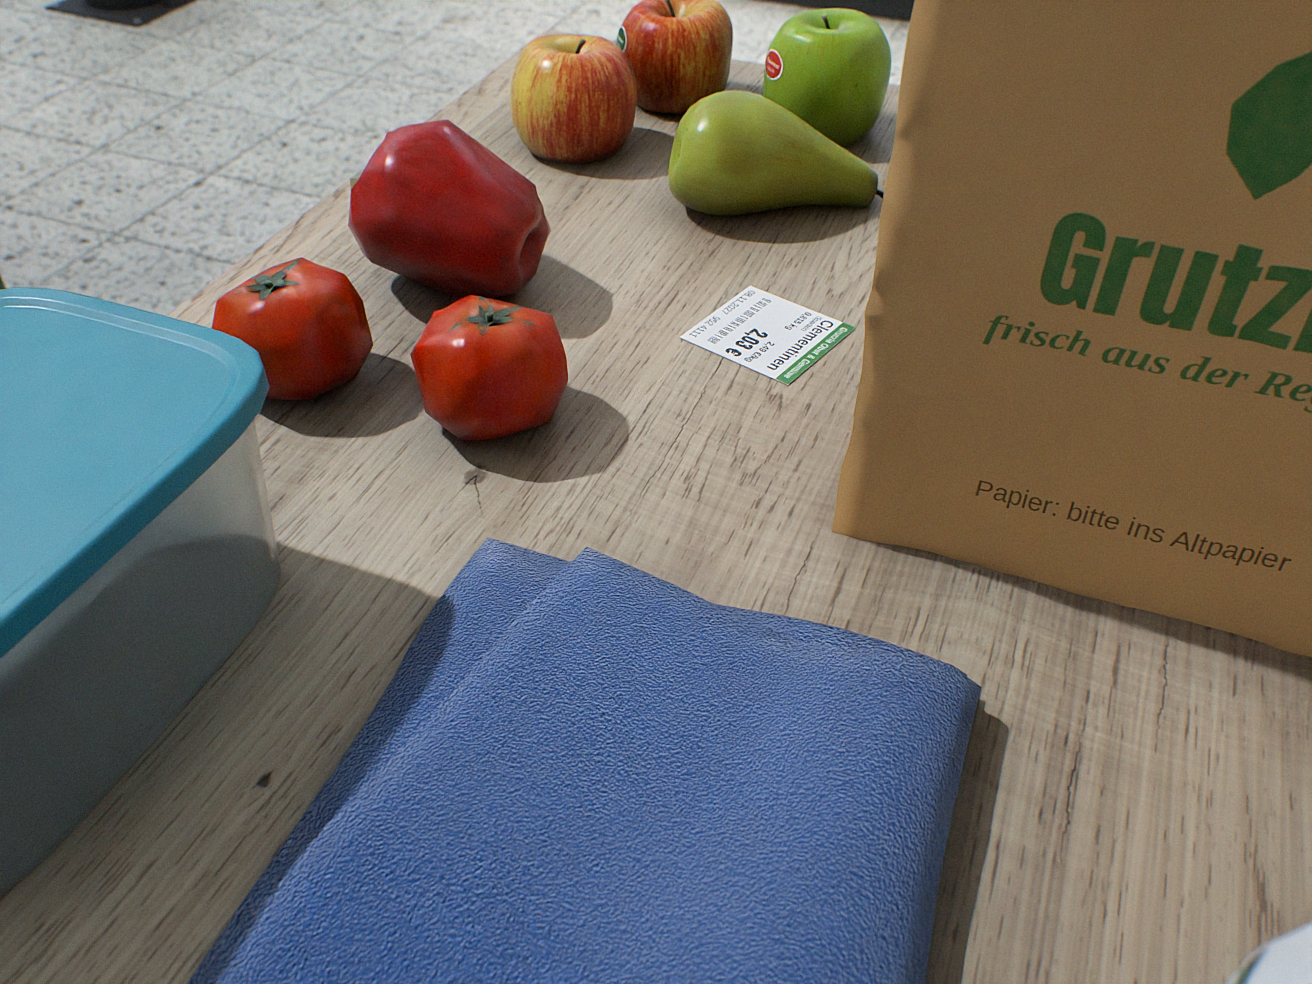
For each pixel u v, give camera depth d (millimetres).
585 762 345
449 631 388
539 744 349
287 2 3389
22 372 364
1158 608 409
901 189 346
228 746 363
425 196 514
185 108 2827
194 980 304
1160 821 347
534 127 653
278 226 2400
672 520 444
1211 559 393
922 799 327
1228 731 372
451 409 453
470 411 451
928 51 319
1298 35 289
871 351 386
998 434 396
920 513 425
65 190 2501
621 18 3335
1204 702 381
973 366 382
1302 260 323
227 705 375
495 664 373
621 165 672
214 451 342
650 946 296
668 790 338
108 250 2316
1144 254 338
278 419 488
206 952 314
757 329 543
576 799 336
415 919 307
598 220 622
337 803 337
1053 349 369
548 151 661
